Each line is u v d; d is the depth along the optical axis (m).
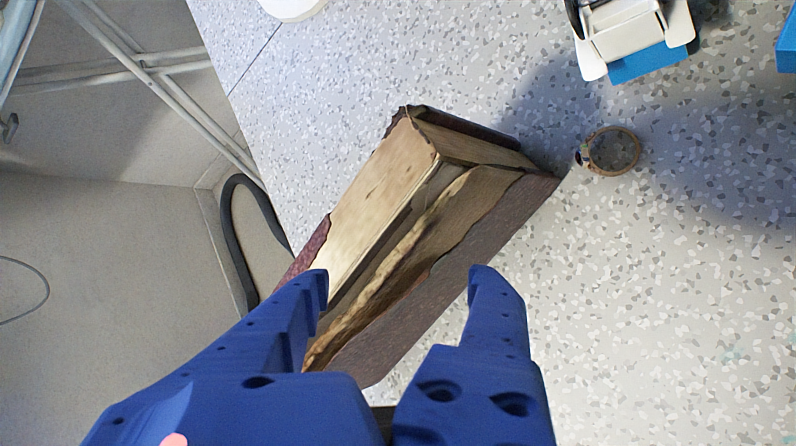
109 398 1.308
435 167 0.159
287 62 0.348
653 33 0.177
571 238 0.228
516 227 0.238
